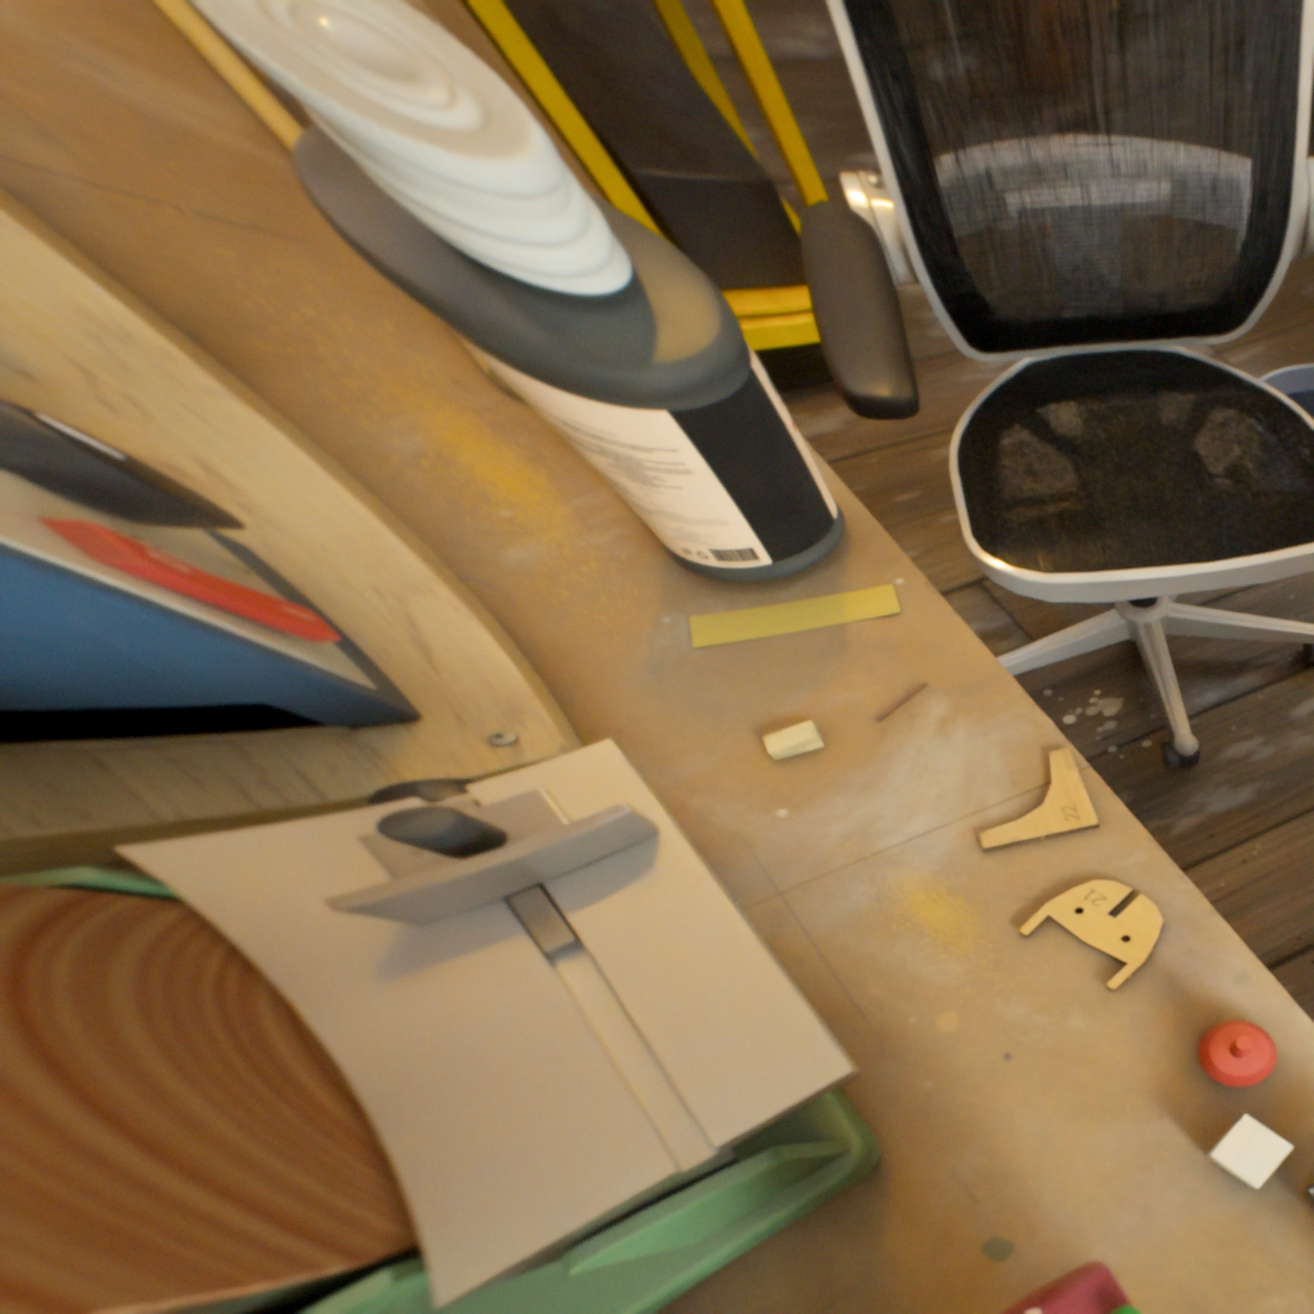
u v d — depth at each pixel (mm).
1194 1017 307
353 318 465
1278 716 1370
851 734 366
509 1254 188
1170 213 953
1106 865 338
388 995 215
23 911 213
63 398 395
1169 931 324
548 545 415
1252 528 961
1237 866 1224
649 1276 238
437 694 346
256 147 498
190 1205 179
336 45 304
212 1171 184
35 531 297
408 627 361
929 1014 304
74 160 475
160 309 448
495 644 361
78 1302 167
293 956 220
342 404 440
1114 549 938
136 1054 195
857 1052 296
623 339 316
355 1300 184
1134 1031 303
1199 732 1347
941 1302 257
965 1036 300
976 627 1446
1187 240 970
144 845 234
